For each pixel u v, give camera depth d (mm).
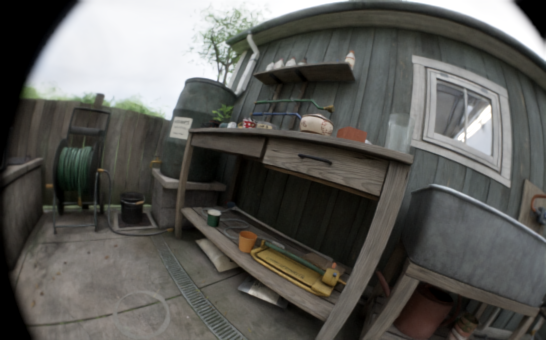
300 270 744
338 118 1040
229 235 934
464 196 304
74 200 576
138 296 475
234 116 1593
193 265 896
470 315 349
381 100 881
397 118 841
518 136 344
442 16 334
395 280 861
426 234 387
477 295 263
